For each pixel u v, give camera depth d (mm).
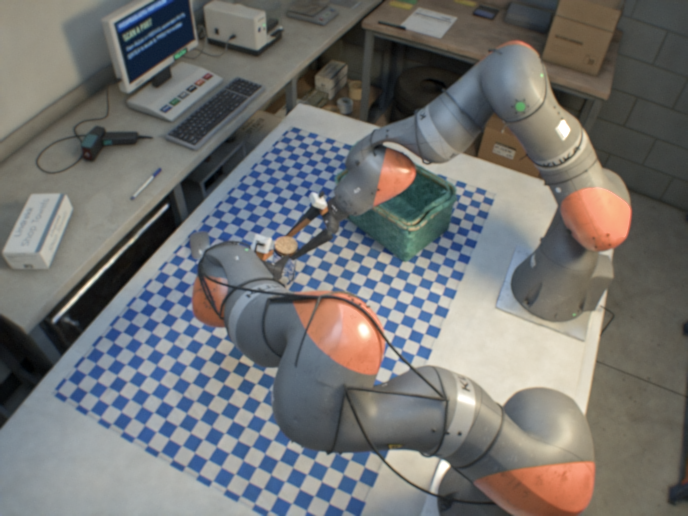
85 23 1740
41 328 1463
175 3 1742
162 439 1210
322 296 733
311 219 1396
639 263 2751
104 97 1881
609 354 2363
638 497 1931
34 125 1692
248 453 1206
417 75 2956
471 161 1966
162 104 1813
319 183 1830
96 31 1802
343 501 1149
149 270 1538
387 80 3327
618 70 2682
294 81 2173
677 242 2880
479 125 1148
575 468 781
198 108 1822
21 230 1335
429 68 3001
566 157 1128
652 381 2279
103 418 1230
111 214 1490
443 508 1127
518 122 1035
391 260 1621
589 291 1466
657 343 2417
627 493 1941
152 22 1679
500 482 769
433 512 1133
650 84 2652
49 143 1691
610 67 2366
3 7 1418
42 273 1335
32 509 1072
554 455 778
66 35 1686
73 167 1616
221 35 2106
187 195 2365
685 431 2122
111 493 1117
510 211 1800
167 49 1803
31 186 1550
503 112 1030
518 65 997
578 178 1155
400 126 1195
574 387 1371
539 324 1491
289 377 698
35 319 1260
